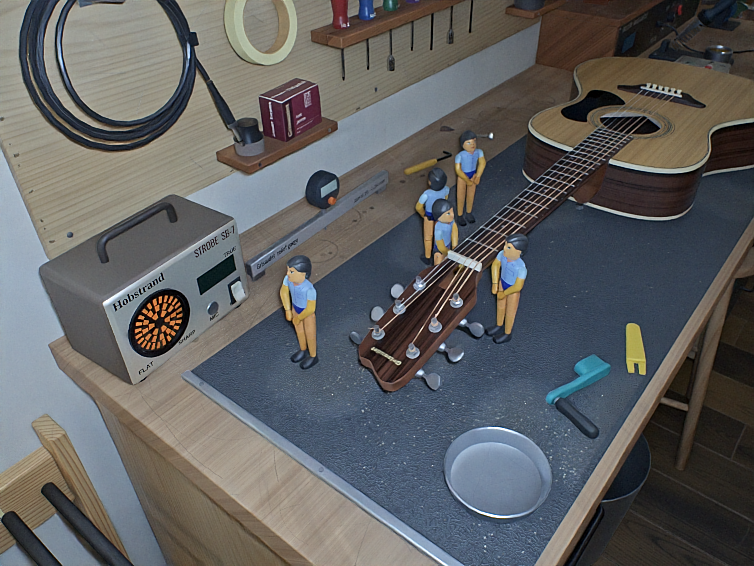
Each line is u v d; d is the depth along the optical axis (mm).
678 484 1678
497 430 648
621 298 845
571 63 1532
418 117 1273
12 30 622
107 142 746
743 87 1152
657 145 969
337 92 1030
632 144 973
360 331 801
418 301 704
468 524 588
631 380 727
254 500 618
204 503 775
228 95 859
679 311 822
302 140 907
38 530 906
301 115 903
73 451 812
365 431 675
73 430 888
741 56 1608
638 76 1203
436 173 821
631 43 1542
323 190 933
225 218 774
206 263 759
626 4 1514
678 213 962
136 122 692
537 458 627
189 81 734
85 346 743
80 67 687
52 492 808
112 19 695
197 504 798
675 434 1808
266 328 808
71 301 692
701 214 1007
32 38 598
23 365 788
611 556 1524
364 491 617
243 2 767
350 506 611
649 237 958
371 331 686
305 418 691
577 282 873
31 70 649
